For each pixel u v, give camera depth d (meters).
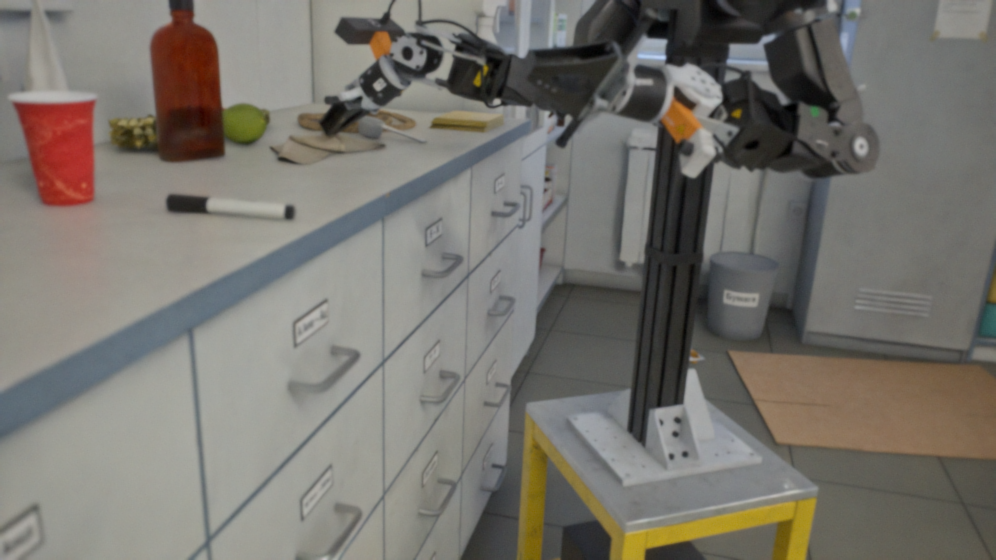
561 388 2.535
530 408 1.373
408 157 1.197
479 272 1.495
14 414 0.446
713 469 1.203
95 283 0.607
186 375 0.627
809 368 2.755
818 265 2.863
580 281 3.539
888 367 2.792
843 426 2.359
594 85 0.802
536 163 2.432
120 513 0.568
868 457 2.205
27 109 0.784
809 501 1.175
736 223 3.195
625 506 1.105
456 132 1.476
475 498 1.684
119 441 0.558
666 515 1.089
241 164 1.088
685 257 1.150
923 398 2.565
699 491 1.148
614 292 3.459
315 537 0.904
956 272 2.758
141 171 1.014
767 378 2.658
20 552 0.479
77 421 0.516
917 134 2.662
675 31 1.082
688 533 1.113
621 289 3.502
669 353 1.196
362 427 1.005
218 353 0.667
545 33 2.400
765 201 3.254
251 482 0.747
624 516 1.082
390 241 1.026
